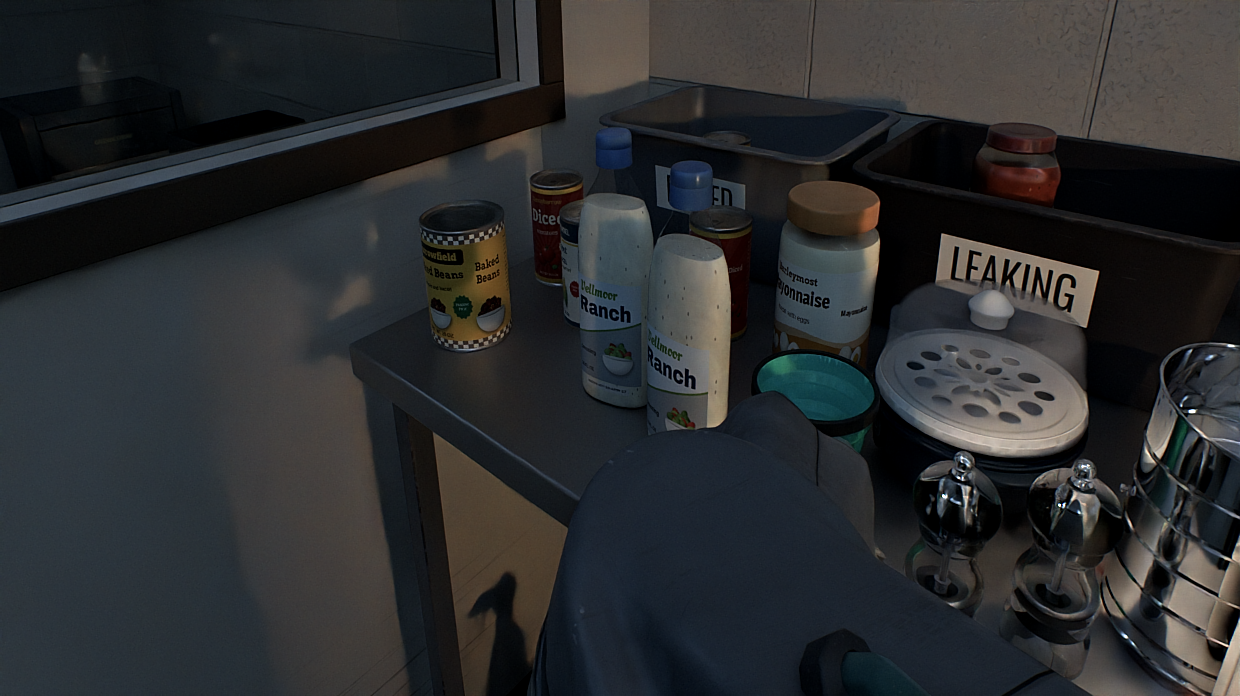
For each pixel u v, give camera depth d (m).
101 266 0.760
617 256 0.681
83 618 0.822
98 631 0.837
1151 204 0.850
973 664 0.122
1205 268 0.629
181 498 0.877
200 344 0.855
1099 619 0.504
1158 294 0.659
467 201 0.883
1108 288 0.685
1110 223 0.660
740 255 0.810
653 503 0.166
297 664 1.060
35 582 0.777
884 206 0.811
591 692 0.136
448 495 1.221
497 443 0.697
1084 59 0.909
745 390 0.759
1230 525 0.417
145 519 0.850
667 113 1.188
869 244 0.675
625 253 0.677
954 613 0.136
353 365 0.876
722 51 1.262
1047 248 0.710
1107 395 0.720
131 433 0.818
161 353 0.824
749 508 0.171
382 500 1.115
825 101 1.112
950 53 1.013
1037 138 0.785
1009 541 0.569
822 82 1.153
